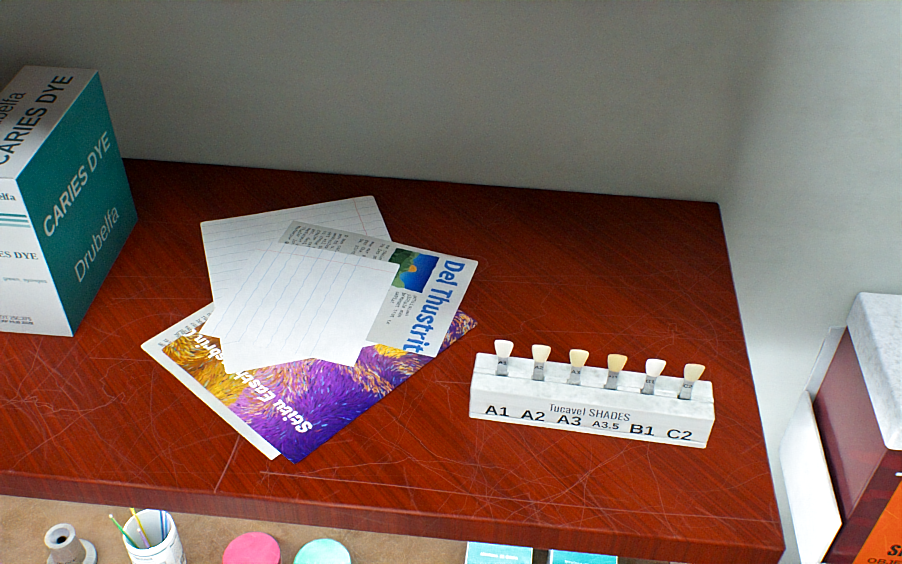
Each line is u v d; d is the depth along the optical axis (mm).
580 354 405
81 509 857
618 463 418
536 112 543
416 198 567
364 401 441
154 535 810
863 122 525
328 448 422
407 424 433
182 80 553
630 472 415
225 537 837
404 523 402
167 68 548
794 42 497
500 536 401
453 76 532
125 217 526
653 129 543
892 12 481
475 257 525
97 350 465
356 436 427
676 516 398
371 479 409
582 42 510
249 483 406
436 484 408
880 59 499
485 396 424
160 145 587
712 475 414
